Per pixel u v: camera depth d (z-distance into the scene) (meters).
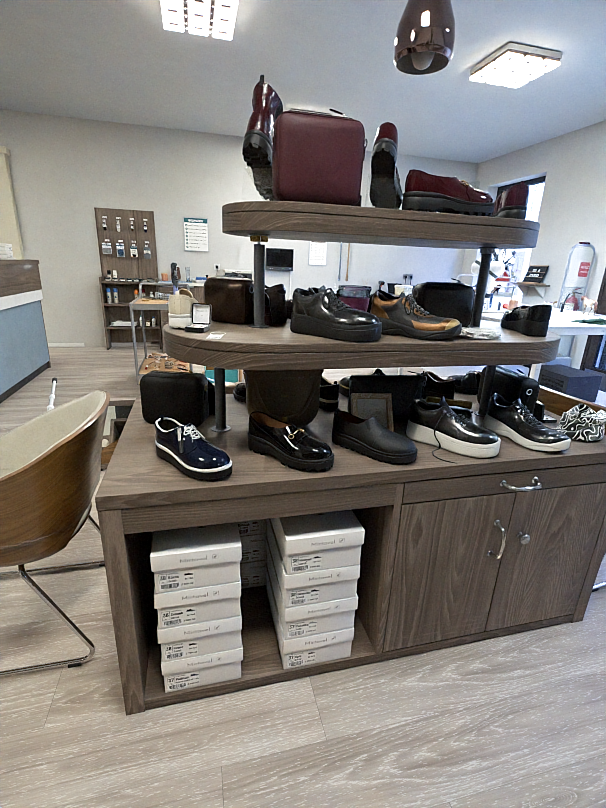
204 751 1.061
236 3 2.463
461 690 1.241
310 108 4.294
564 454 1.231
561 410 1.616
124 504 0.937
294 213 0.990
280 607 1.256
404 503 1.135
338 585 1.186
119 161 5.121
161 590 1.047
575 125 4.472
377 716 1.160
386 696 1.215
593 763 1.069
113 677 1.238
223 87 3.862
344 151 0.999
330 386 1.492
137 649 1.075
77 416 1.495
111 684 1.217
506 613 1.391
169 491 0.954
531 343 1.170
